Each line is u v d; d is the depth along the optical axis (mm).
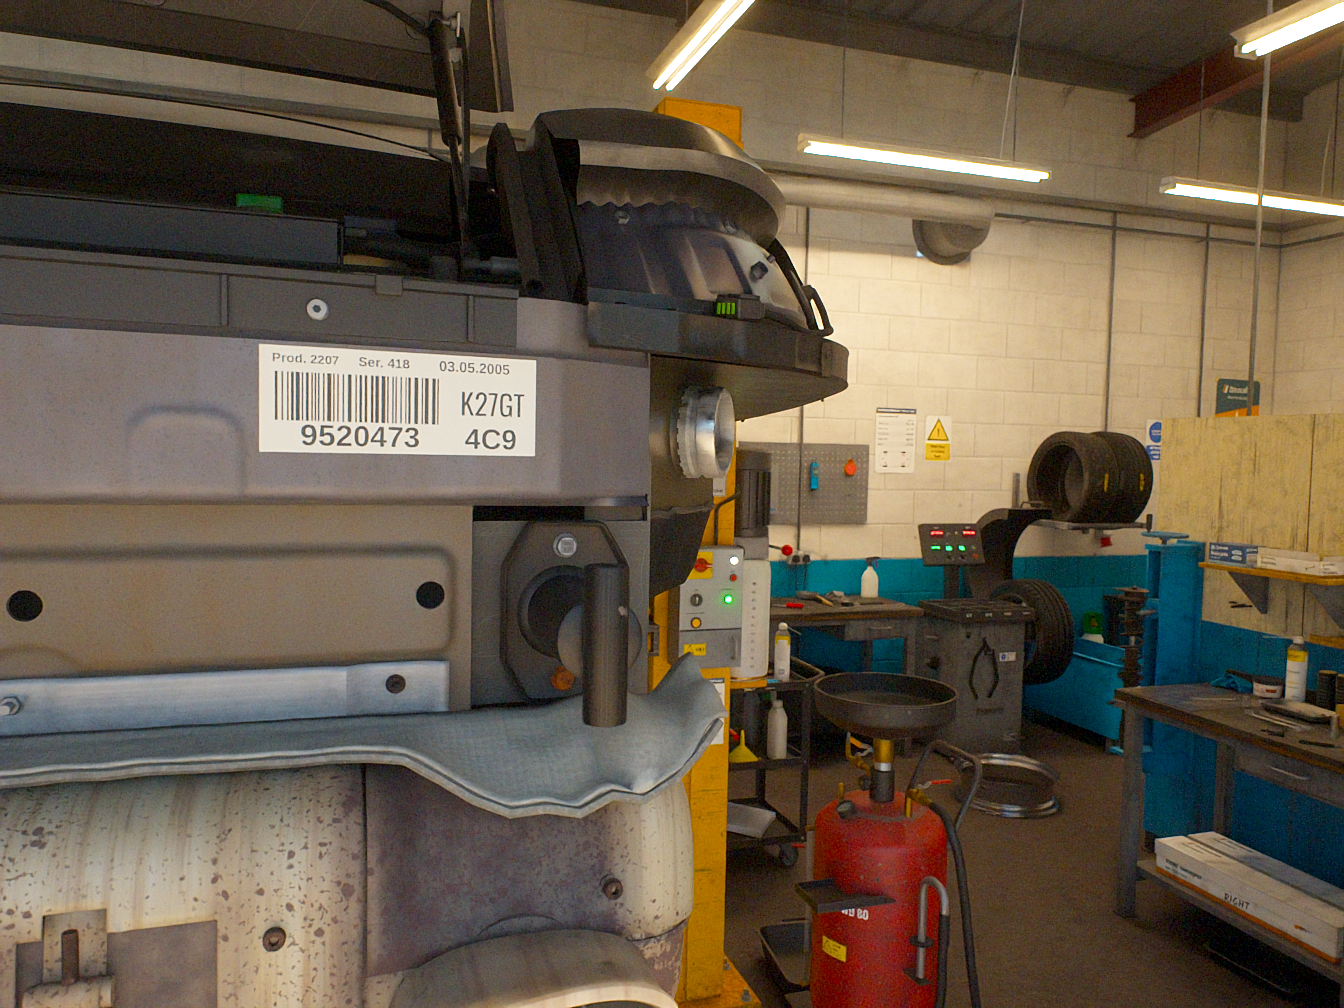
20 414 532
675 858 623
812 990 2895
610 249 779
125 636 610
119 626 609
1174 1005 3309
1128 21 6151
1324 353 7088
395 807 593
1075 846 4644
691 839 642
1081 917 3928
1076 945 3702
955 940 3720
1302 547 3856
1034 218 6634
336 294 592
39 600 627
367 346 601
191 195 961
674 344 695
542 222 748
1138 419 7096
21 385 532
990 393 6685
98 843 521
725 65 5953
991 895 4107
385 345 607
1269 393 7475
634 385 713
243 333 577
